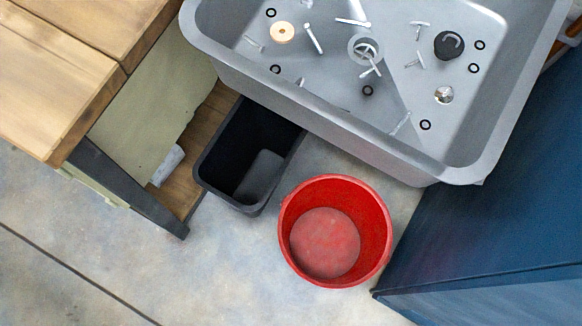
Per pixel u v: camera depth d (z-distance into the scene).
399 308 1.196
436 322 1.077
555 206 0.527
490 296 0.623
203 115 1.378
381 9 0.776
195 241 1.414
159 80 0.836
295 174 1.477
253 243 1.415
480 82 0.740
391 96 0.732
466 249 0.741
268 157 1.487
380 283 1.274
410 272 1.014
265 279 1.385
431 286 0.820
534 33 0.623
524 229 0.573
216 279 1.383
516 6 0.738
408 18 0.772
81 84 0.571
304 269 1.389
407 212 1.448
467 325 0.904
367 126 0.561
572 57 0.751
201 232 1.421
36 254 1.396
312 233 1.420
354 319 1.358
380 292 1.219
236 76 0.661
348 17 0.771
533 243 0.530
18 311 1.350
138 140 0.882
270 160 1.484
